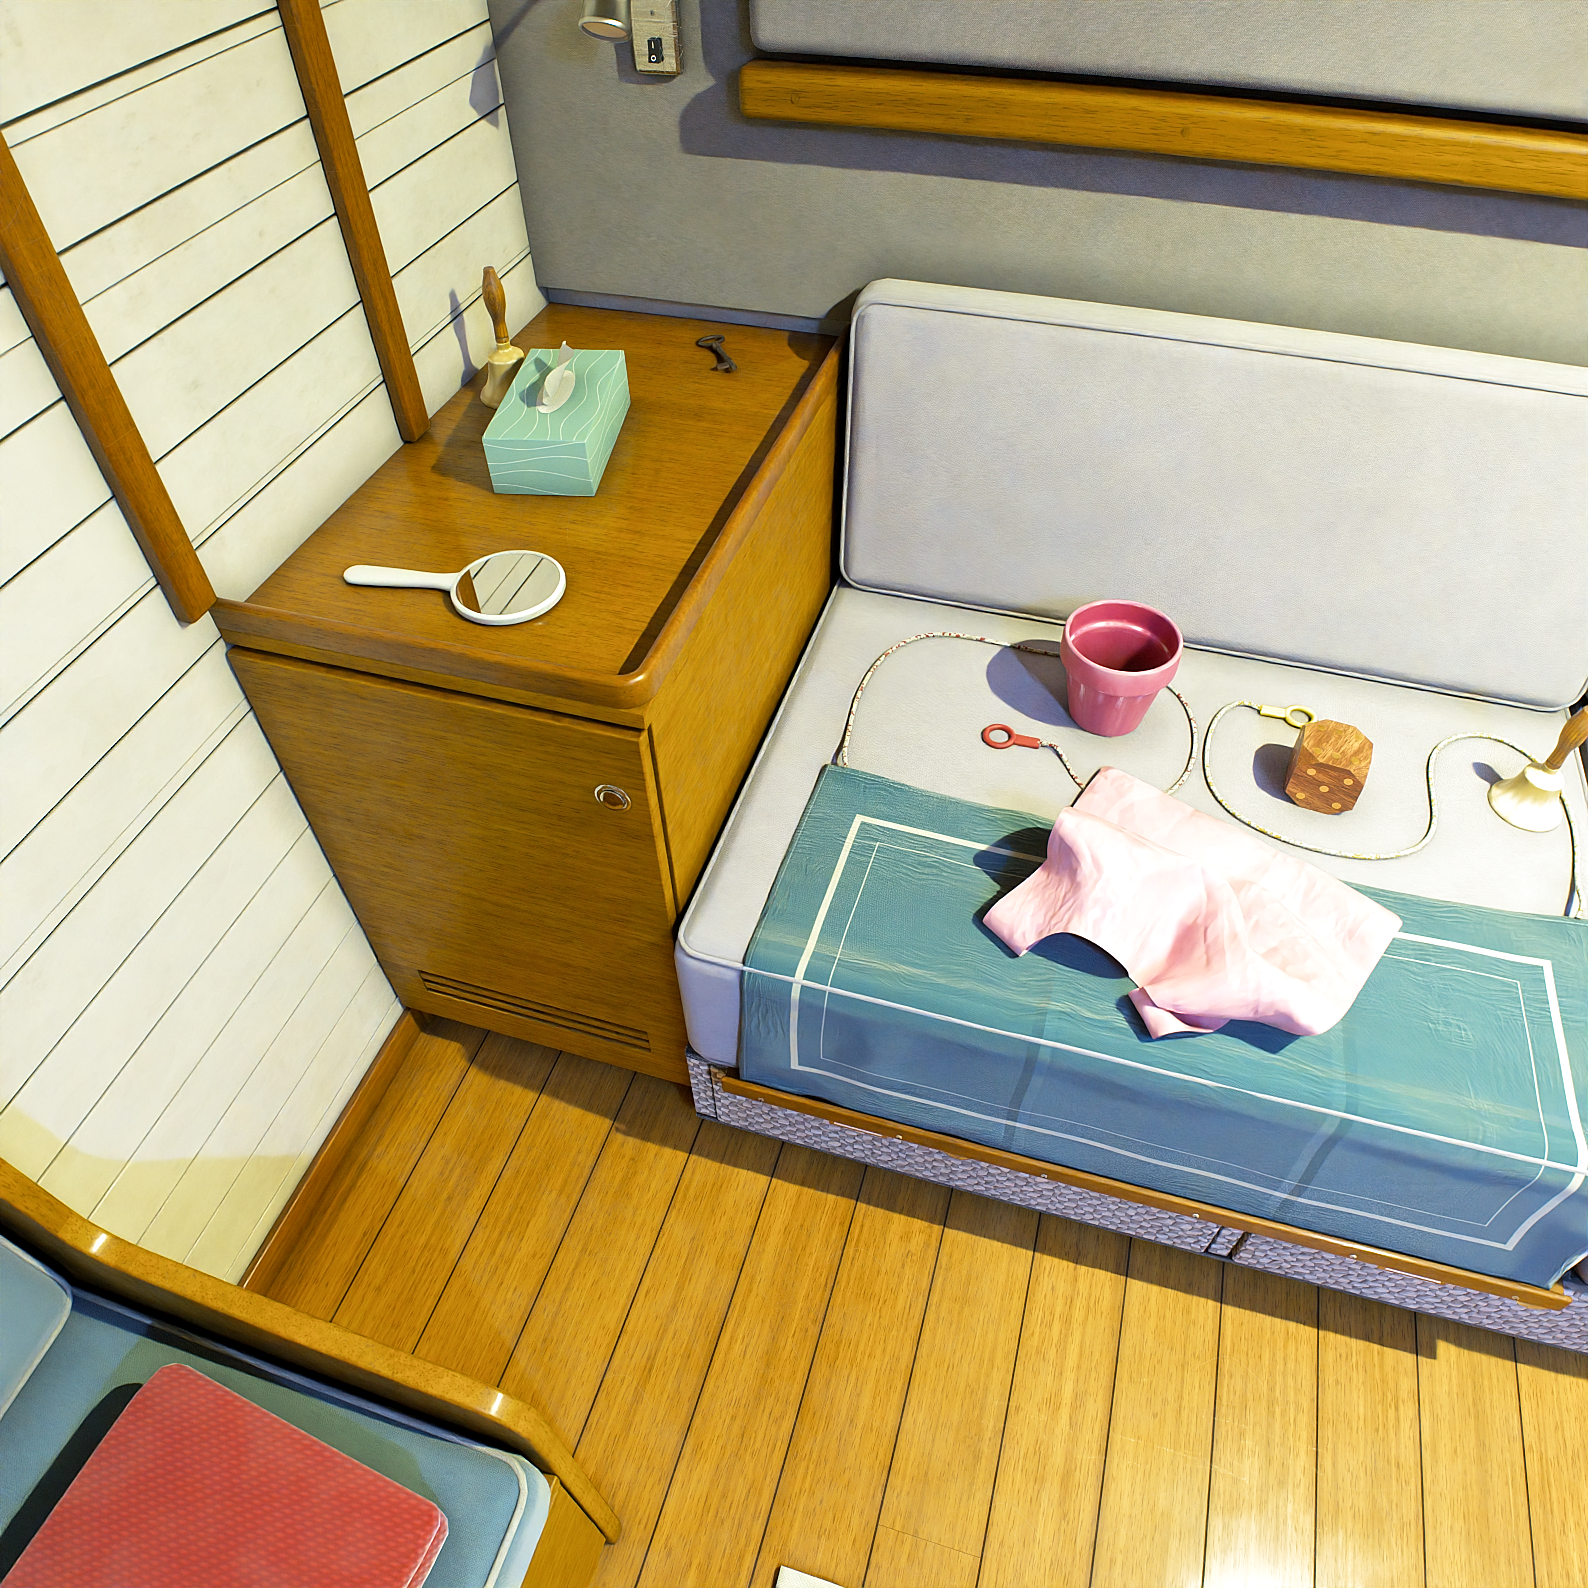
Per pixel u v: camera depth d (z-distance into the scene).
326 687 1.107
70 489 0.909
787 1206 1.469
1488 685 1.406
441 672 1.050
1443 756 1.365
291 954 1.330
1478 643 1.375
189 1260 1.252
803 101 1.233
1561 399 1.187
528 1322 1.372
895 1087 1.247
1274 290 1.279
